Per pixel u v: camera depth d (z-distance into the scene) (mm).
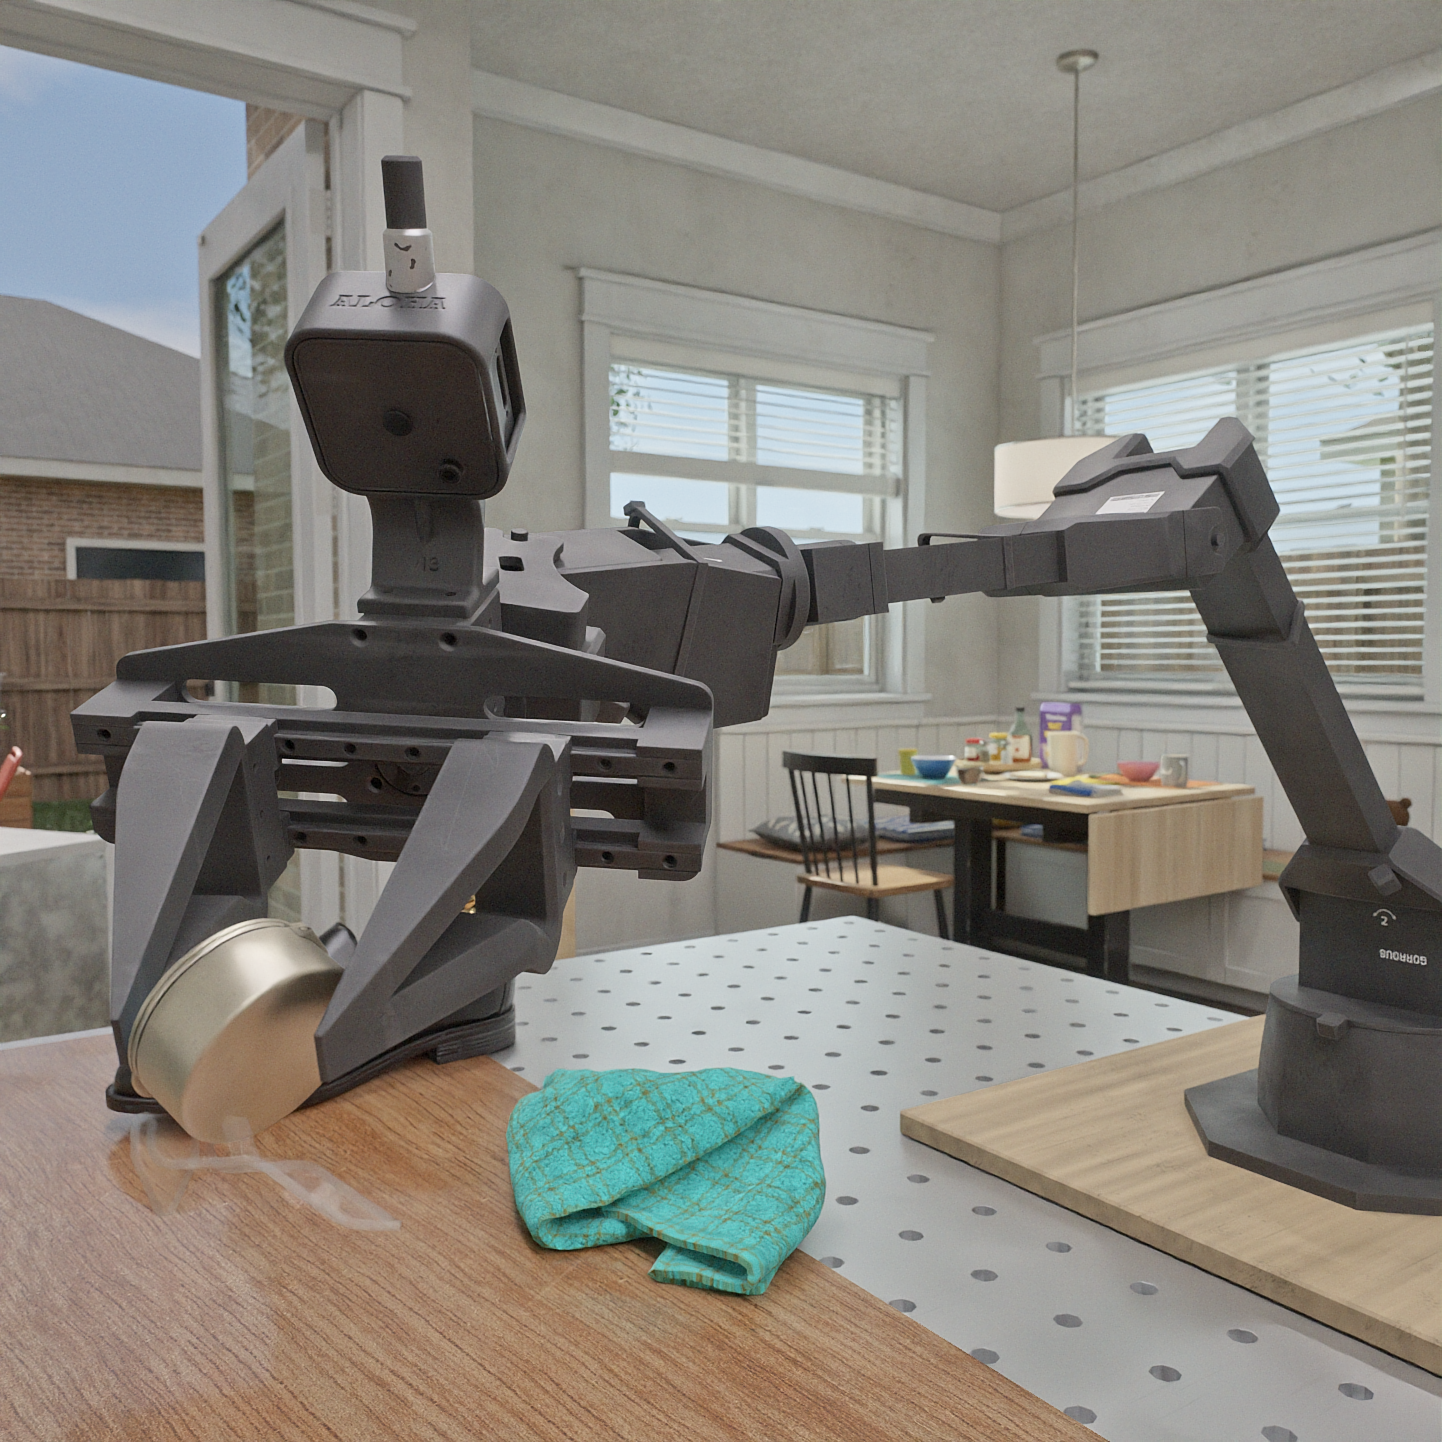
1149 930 4499
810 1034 996
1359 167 4290
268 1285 600
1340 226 4350
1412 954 701
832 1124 805
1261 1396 509
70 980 2200
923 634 5392
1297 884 739
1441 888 672
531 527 4366
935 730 5441
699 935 4813
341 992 230
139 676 325
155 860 253
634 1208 643
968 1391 511
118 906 245
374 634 314
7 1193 704
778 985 1143
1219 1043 919
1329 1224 628
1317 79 4209
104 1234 654
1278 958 4104
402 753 302
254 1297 589
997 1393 510
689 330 4666
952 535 538
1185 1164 702
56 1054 951
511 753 271
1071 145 4748
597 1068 916
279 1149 766
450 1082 884
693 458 4757
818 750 5083
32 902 2132
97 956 2248
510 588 366
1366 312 4288
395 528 326
